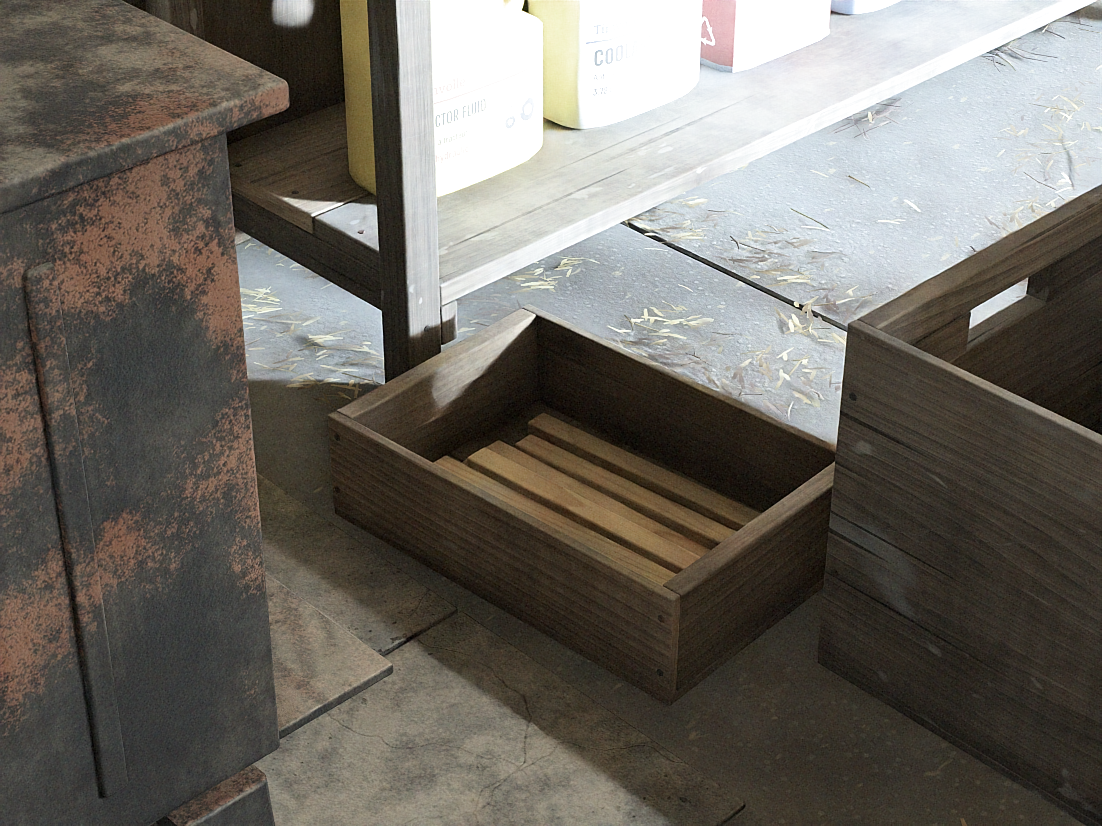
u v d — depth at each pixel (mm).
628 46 2076
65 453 1014
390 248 1810
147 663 1116
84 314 993
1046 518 1379
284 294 2072
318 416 1890
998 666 1464
